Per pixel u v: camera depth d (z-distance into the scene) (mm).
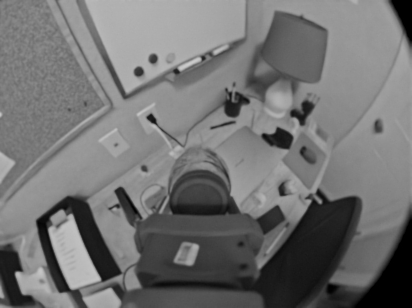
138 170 577
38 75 203
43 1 119
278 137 527
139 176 560
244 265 55
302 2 271
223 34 433
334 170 543
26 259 271
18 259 246
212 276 50
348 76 268
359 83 223
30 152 271
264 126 581
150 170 548
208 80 567
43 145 292
